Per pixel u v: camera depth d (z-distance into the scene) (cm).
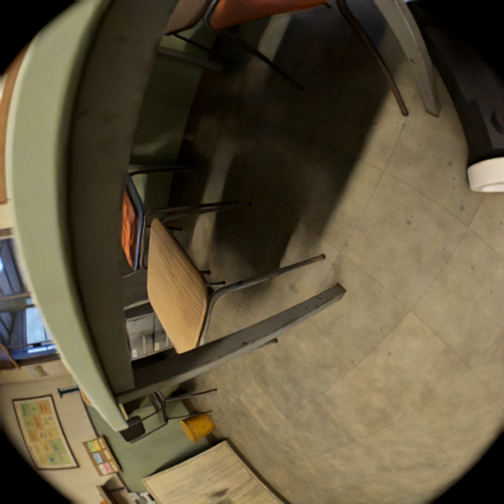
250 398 123.2
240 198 106.4
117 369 22.6
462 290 43.9
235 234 112.4
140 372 30.7
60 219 7.7
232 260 116.8
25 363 122.6
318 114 70.0
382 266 62.6
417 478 43.0
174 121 116.1
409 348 56.6
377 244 63.1
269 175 91.4
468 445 30.5
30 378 132.8
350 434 72.7
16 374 116.8
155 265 75.7
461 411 38.7
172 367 33.8
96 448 120.6
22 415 95.2
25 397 115.0
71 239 11.8
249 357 117.5
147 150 117.4
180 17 51.3
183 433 175.5
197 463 128.1
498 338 33.4
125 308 82.7
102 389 16.6
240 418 136.8
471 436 31.3
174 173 137.5
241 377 126.5
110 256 14.6
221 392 149.7
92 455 113.0
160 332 117.1
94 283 14.8
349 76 57.5
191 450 162.2
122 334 19.9
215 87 110.6
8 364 102.7
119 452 130.8
